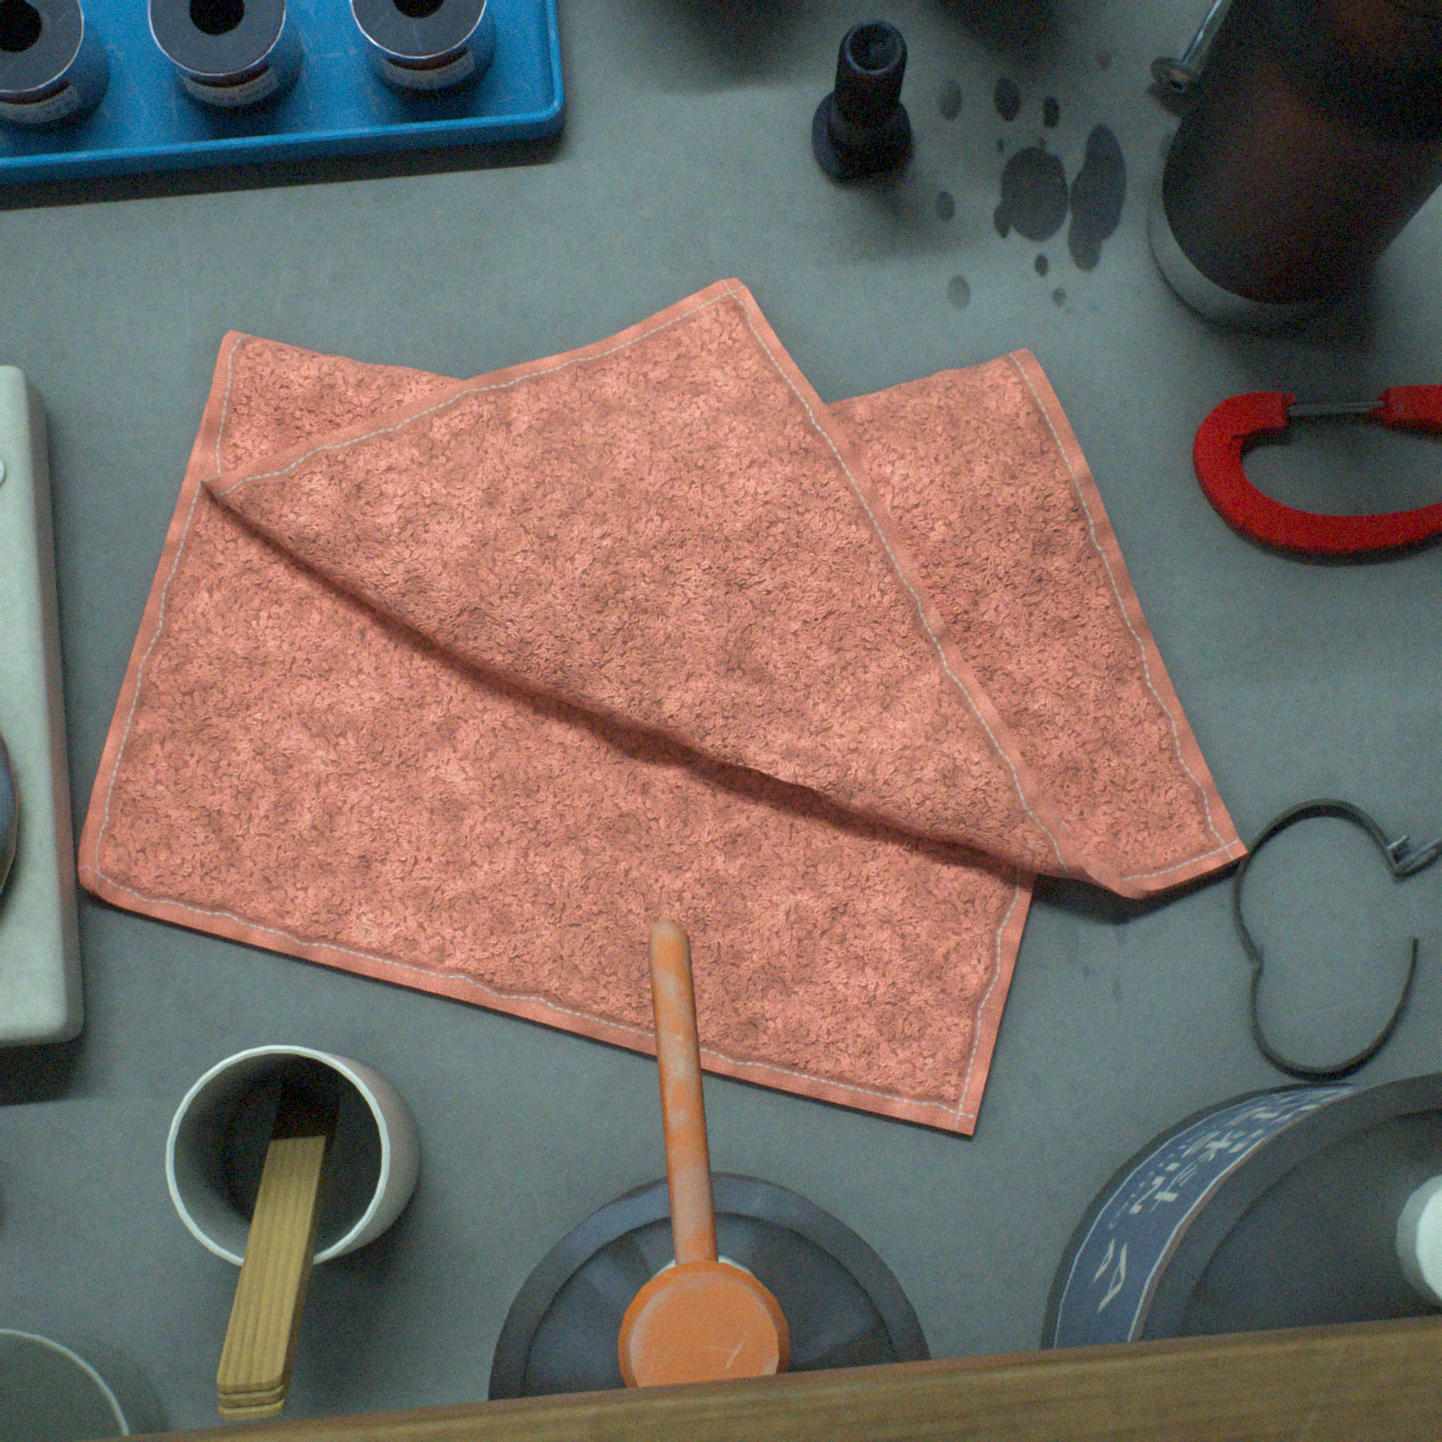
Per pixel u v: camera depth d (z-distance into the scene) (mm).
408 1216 895
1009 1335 889
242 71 898
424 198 934
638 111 938
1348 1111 709
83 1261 893
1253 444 924
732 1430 426
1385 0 695
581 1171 896
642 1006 898
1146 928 905
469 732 909
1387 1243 709
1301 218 810
